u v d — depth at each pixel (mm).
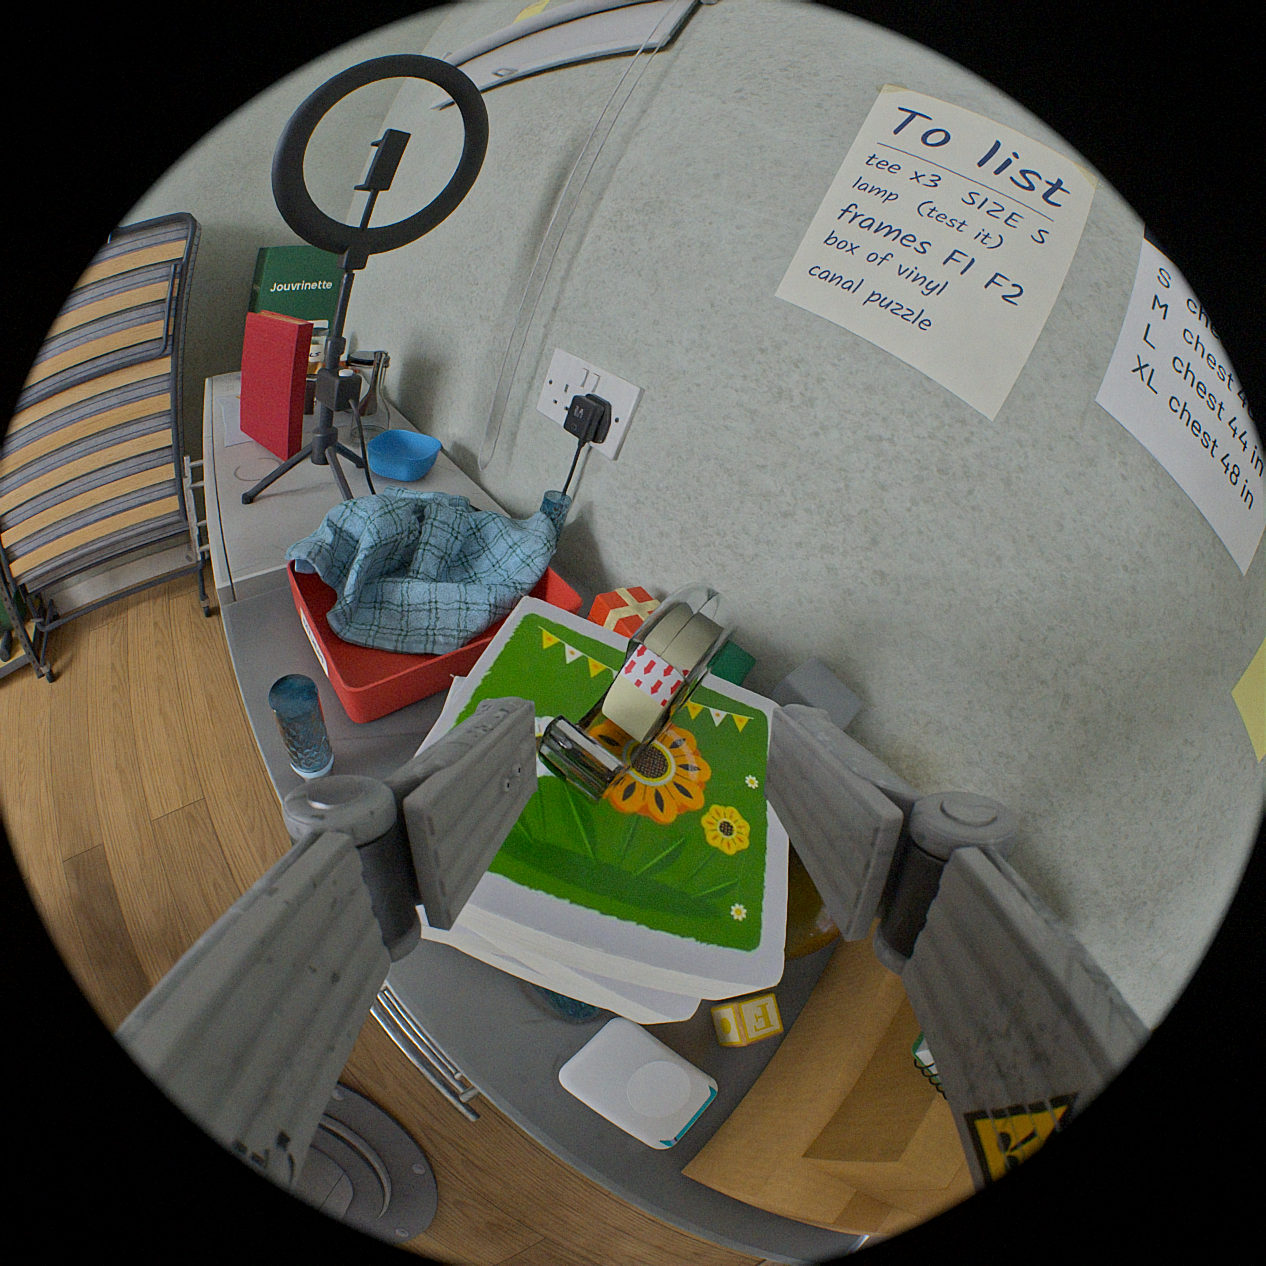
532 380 537
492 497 659
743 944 147
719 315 361
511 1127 531
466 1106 201
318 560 341
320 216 238
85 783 534
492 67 334
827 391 328
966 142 137
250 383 477
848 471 340
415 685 334
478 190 486
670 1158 153
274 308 739
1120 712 222
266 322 408
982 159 139
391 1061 559
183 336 636
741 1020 220
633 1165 145
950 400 265
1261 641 95
